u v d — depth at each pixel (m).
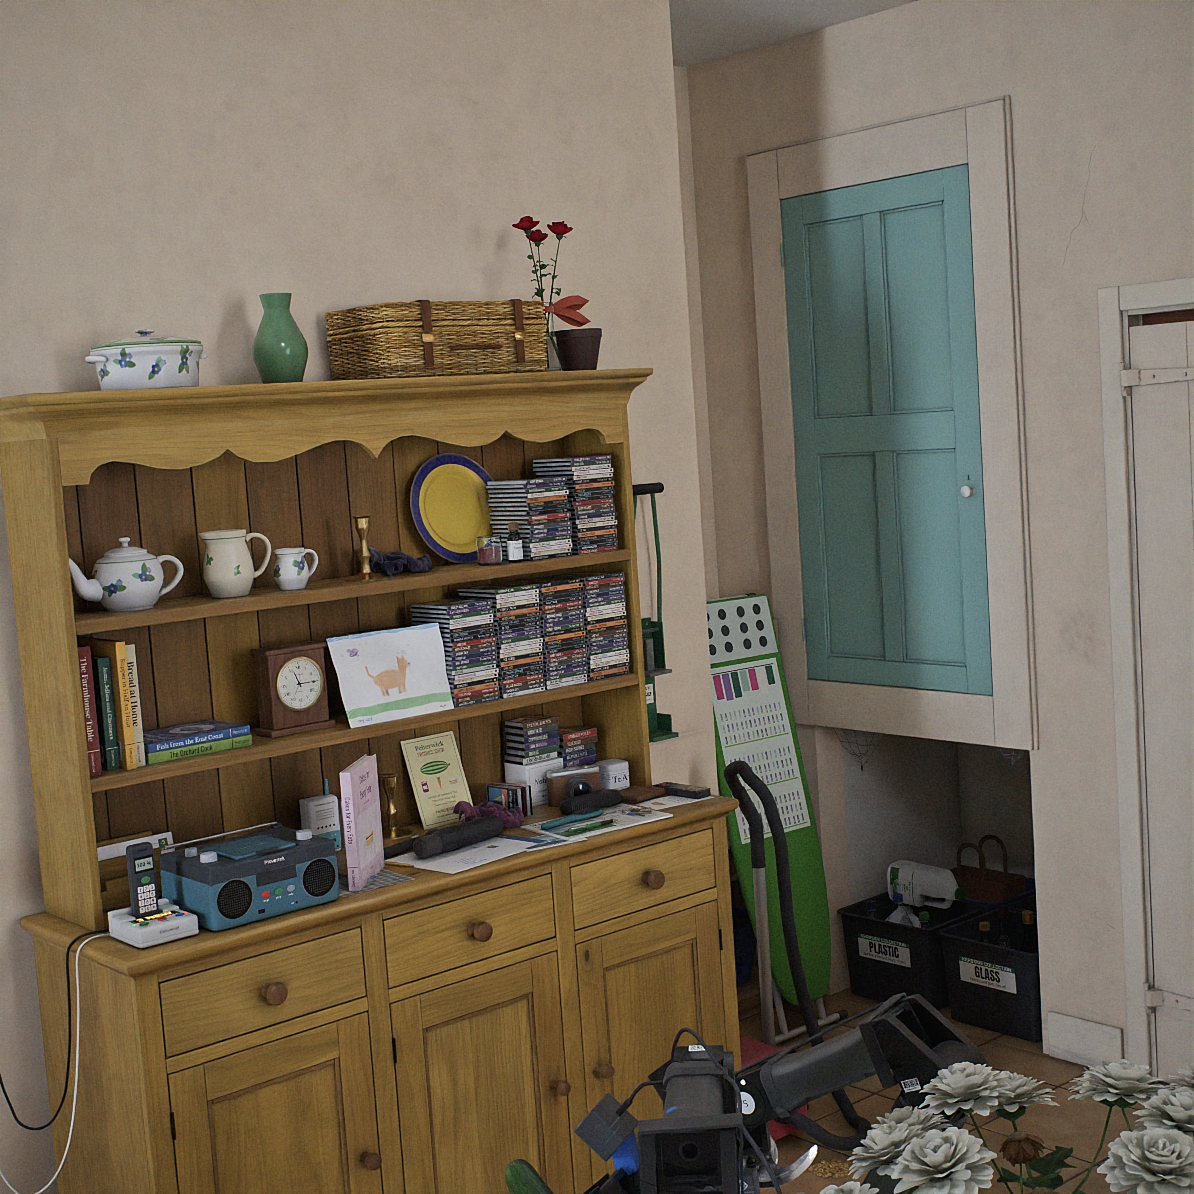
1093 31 4.449
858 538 5.220
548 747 4.200
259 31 3.809
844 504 5.247
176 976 3.196
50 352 3.522
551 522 4.041
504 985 3.694
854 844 5.594
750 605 5.323
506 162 4.258
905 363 5.012
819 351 5.253
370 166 4.004
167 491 3.636
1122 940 4.691
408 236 4.078
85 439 3.284
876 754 5.652
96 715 3.341
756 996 5.480
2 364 3.458
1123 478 4.509
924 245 4.914
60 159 3.524
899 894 5.427
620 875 3.900
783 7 4.817
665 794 4.201
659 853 3.976
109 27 3.584
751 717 5.236
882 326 5.046
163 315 3.680
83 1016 3.337
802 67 5.191
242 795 3.771
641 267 4.555
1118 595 4.559
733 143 5.437
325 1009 3.408
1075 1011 4.832
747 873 5.103
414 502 4.003
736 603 5.286
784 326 5.330
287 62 3.856
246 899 3.289
